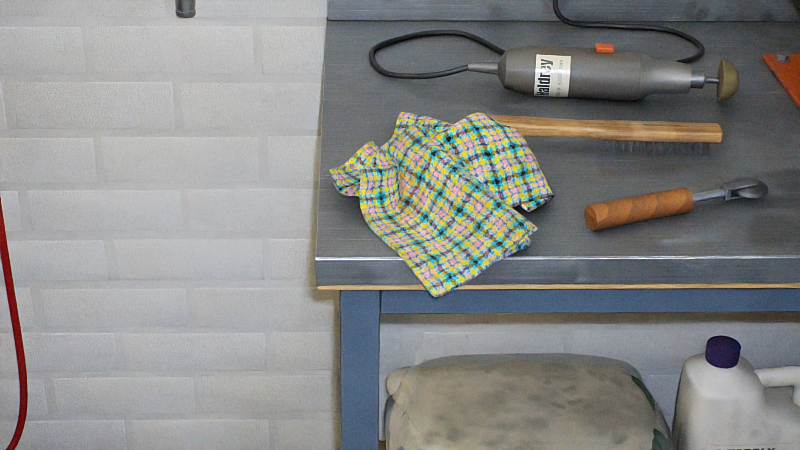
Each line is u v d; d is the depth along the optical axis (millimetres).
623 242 1268
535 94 1563
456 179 1257
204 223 1989
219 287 2047
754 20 1807
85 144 1918
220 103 1894
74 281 2033
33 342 2084
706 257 1246
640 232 1286
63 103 1885
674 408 2193
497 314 2089
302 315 2076
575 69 1536
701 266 1250
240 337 2093
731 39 1748
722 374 1853
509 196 1310
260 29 1842
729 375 1853
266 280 2044
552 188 1364
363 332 1309
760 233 1288
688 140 1415
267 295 2056
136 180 1949
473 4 1781
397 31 1755
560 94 1556
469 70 1574
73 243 1999
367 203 1296
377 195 1303
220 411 2163
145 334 2085
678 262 1247
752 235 1284
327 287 1252
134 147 1923
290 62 1866
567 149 1446
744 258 1248
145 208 1973
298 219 1991
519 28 1772
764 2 1794
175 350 2101
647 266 1248
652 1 1788
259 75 1876
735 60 1683
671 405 2189
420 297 1297
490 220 1238
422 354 2122
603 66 1533
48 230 1987
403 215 1293
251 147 1930
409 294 1295
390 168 1315
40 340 2083
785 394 1929
